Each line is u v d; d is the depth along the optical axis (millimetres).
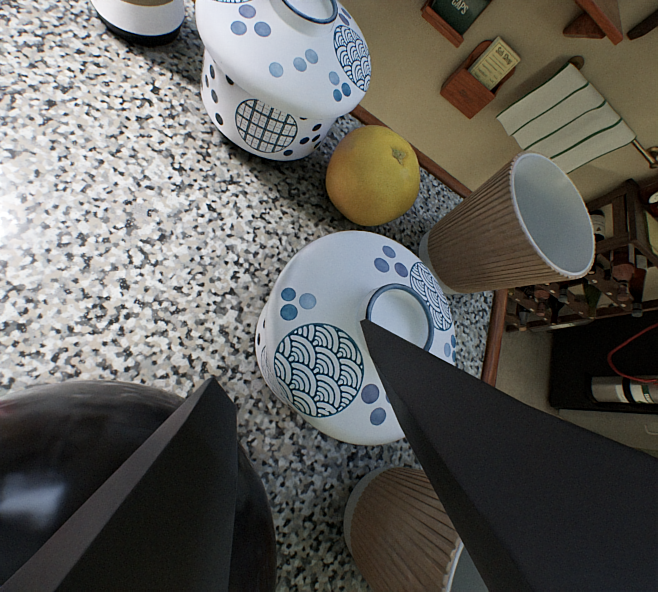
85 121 209
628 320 1751
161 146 228
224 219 236
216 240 230
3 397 100
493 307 340
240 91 193
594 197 1270
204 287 219
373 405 152
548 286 1436
